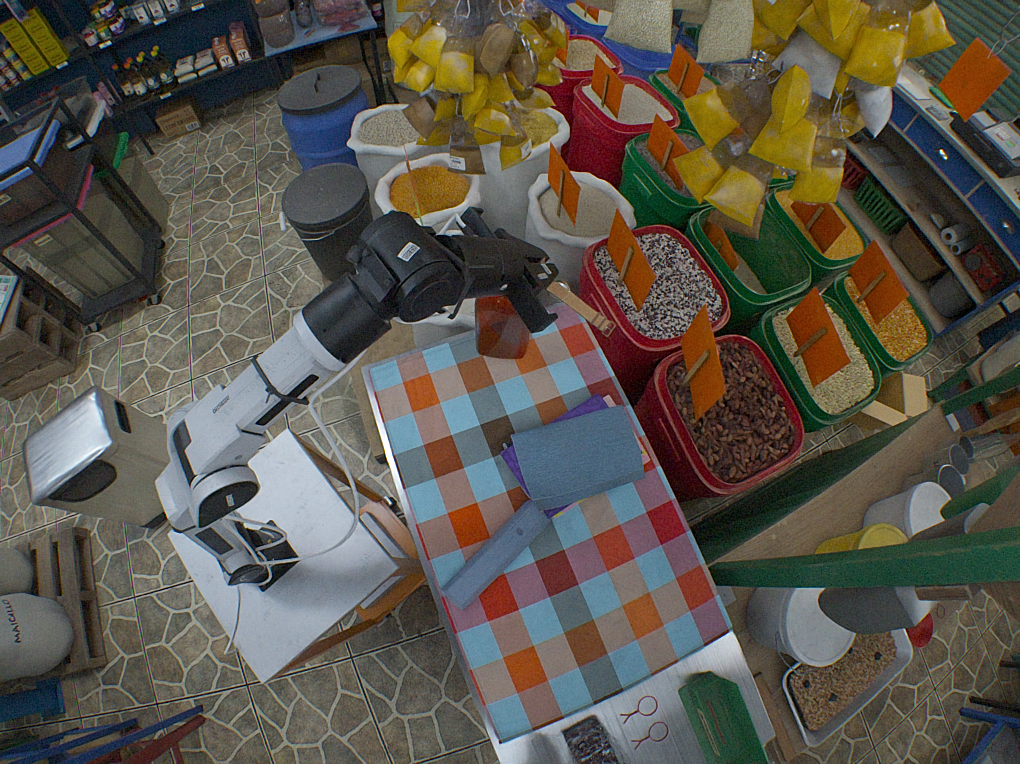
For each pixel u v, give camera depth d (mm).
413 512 695
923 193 1984
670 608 639
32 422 1665
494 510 701
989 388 819
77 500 1072
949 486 804
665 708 574
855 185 2340
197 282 2012
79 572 1395
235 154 2433
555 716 571
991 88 383
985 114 1378
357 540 680
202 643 1355
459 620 630
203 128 2581
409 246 308
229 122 2594
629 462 717
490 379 793
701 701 570
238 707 1270
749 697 575
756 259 1341
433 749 1260
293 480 715
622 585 655
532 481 696
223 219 2191
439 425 756
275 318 1929
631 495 715
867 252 1028
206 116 2646
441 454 736
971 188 1486
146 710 1218
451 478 720
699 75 1318
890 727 1223
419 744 1266
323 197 1354
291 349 321
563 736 559
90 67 1992
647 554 675
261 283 2009
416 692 1344
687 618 632
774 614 679
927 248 2080
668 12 351
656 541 684
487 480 720
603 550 678
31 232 1236
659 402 975
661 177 1264
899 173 2008
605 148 1465
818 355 921
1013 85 2219
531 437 723
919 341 1061
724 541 1001
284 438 744
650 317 1038
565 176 1127
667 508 706
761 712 563
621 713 573
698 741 547
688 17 444
